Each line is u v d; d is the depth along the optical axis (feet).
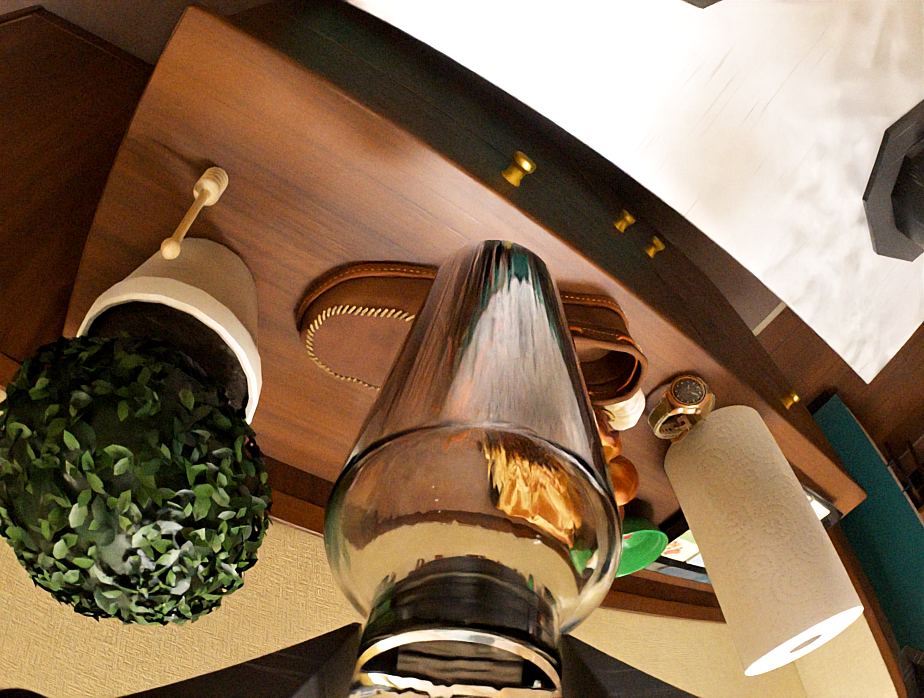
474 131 1.968
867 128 1.426
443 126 1.679
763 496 1.600
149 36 3.062
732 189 1.537
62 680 0.828
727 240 1.648
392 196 1.306
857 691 2.571
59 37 2.593
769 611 1.339
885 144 1.440
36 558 0.656
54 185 1.858
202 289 1.073
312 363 1.578
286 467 1.822
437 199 1.325
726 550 1.587
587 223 2.093
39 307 1.475
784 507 1.545
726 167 1.490
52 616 0.926
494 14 1.183
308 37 1.485
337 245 1.365
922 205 1.406
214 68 1.050
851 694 2.596
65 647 0.896
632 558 2.318
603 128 1.392
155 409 0.727
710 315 2.778
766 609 1.350
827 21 1.204
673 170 1.484
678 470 1.938
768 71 1.308
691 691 2.249
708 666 2.494
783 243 1.678
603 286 1.537
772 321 5.386
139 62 3.090
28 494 0.620
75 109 2.277
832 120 1.408
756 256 1.698
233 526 0.832
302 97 1.129
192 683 0.181
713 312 2.981
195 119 1.112
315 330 1.373
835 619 1.241
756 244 1.669
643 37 1.242
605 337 1.412
